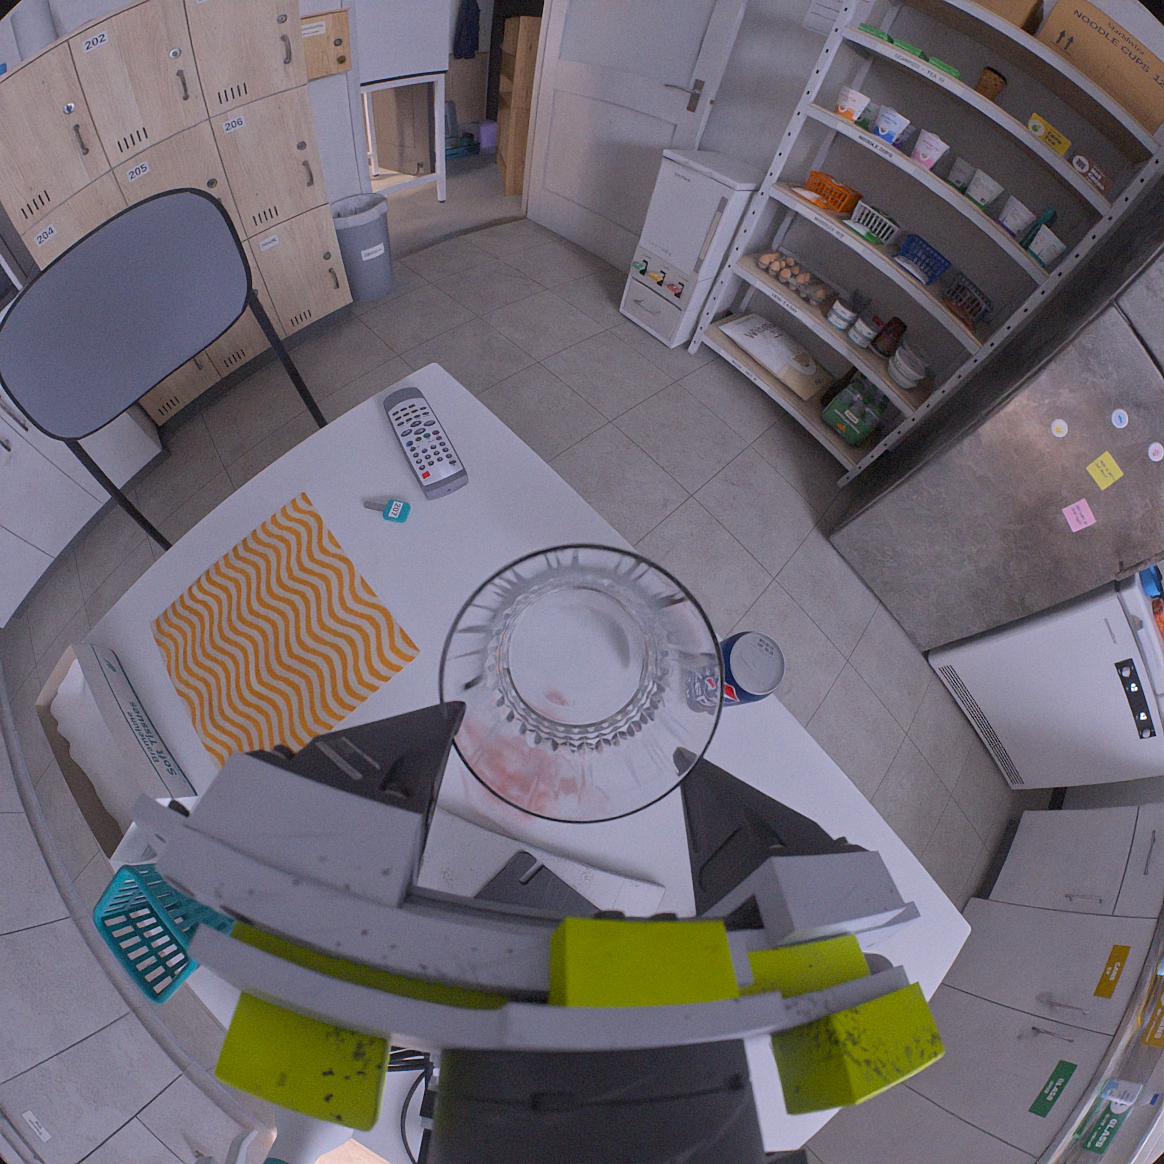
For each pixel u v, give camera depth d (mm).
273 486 435
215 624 370
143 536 1059
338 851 59
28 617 834
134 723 286
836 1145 472
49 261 359
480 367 1489
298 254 1067
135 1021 401
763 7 513
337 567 415
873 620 1377
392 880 59
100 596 954
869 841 395
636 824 376
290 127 642
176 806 58
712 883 102
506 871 326
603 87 1080
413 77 1119
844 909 72
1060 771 935
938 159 537
